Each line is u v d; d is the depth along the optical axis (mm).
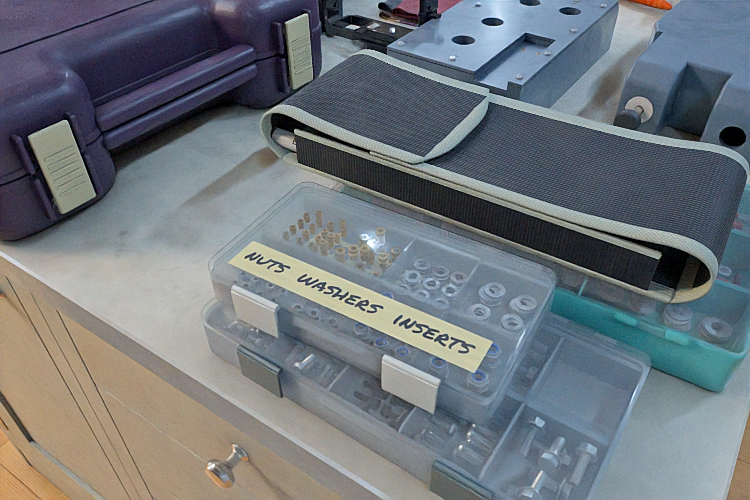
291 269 343
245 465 503
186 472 621
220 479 465
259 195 506
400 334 307
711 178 376
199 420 504
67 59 470
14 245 461
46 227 467
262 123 453
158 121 503
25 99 417
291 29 561
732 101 508
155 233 471
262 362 336
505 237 390
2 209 433
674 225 343
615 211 360
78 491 1132
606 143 420
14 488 1294
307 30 578
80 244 462
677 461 327
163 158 548
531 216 369
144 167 538
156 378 506
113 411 649
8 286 604
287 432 342
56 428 940
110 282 431
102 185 485
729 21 608
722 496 313
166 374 396
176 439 574
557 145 423
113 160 546
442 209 405
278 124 470
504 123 446
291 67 582
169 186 516
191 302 416
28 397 926
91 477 1012
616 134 426
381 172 416
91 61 485
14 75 431
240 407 356
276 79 589
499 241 394
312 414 350
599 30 650
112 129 478
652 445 335
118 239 466
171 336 394
